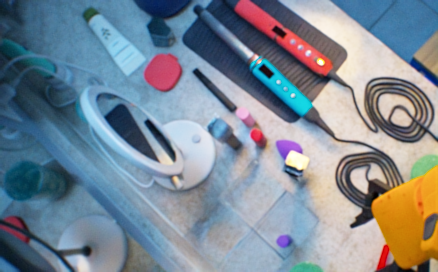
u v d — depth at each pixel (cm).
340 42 97.9
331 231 91.8
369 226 91.4
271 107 96.4
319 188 93.3
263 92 97.0
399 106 94.1
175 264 82.8
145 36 101.1
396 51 185.9
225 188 94.5
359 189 92.2
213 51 99.2
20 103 89.8
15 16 104.1
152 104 98.5
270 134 95.7
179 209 94.5
